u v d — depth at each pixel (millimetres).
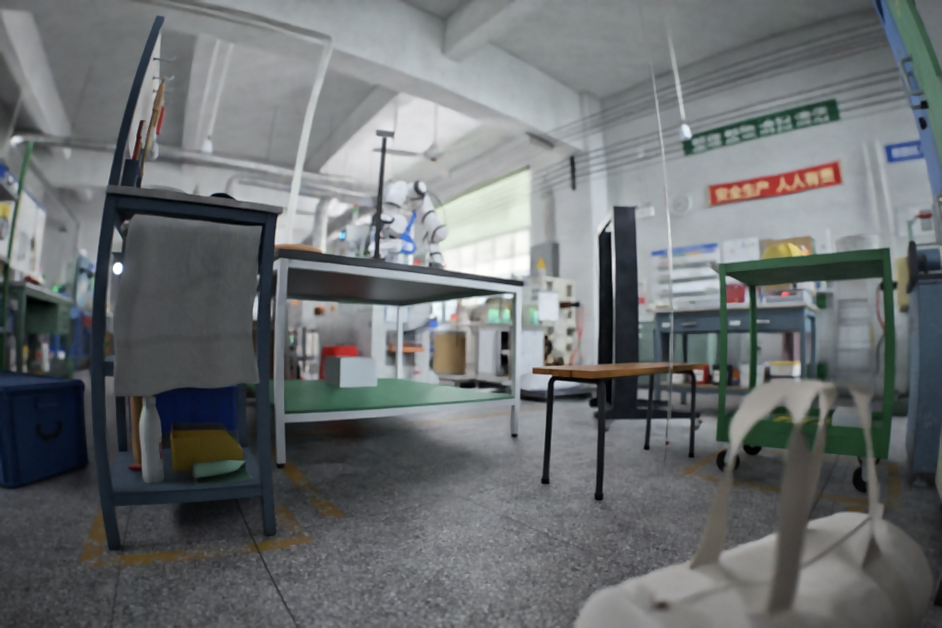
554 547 978
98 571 607
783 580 321
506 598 750
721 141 4438
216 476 953
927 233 2682
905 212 2848
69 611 458
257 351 968
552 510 1230
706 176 4632
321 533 1004
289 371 3082
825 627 289
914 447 1003
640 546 952
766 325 2508
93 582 566
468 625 657
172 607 575
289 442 1957
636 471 1607
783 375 2430
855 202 3264
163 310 745
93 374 716
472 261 8286
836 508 989
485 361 4558
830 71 3287
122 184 775
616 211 2445
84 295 5073
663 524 1074
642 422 2698
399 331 3374
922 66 583
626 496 1326
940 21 456
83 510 846
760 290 4136
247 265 871
